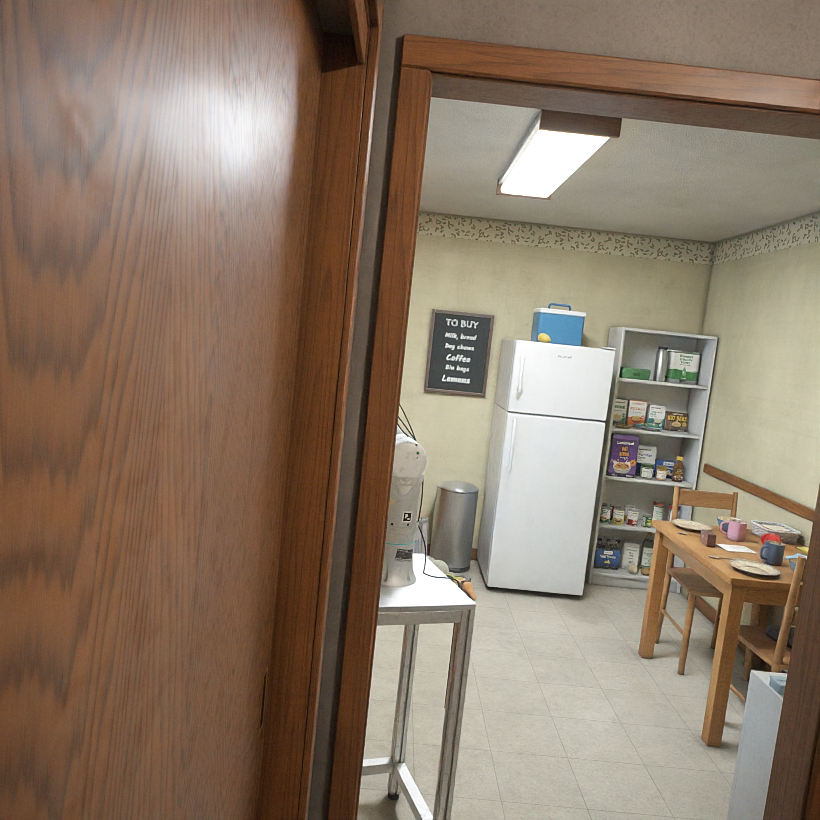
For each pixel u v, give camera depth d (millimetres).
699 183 3407
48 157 214
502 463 4467
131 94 269
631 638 4059
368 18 996
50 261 221
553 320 4581
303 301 1069
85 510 266
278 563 1104
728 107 1301
